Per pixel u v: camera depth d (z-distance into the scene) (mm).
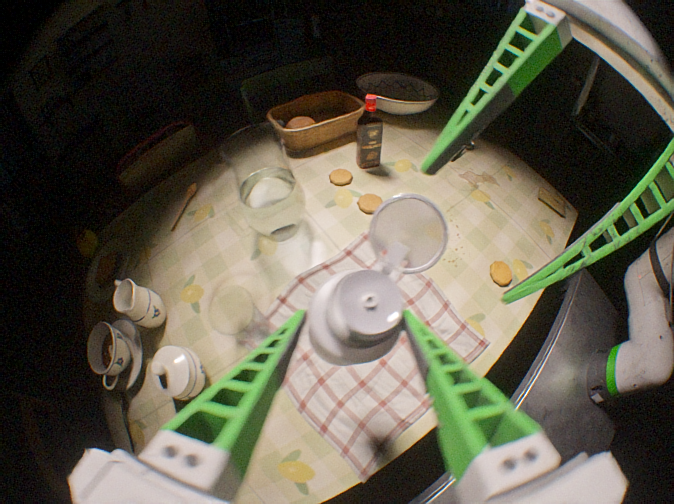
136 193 710
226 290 414
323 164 567
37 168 1038
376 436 291
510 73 66
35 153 971
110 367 263
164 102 1968
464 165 565
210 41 1758
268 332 376
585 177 1650
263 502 229
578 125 930
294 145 578
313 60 762
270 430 297
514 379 936
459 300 392
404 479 750
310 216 489
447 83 2523
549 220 476
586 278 454
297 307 396
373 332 113
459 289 402
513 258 427
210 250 457
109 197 1753
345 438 291
